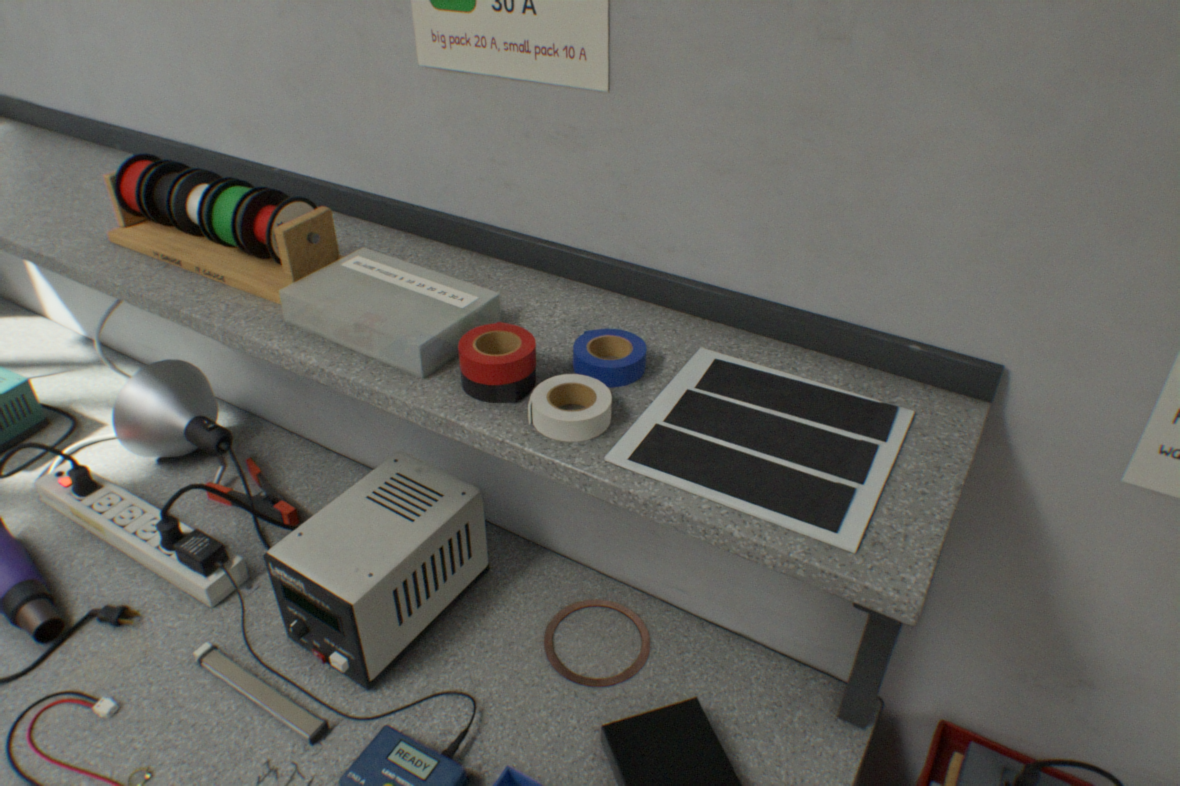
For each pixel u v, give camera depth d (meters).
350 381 0.683
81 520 1.084
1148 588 0.682
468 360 0.639
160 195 0.837
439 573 0.939
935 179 0.614
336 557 0.871
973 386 0.662
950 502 0.567
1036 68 0.546
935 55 0.574
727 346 0.727
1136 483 0.644
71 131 1.165
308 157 0.956
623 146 0.737
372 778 0.787
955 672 0.833
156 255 0.853
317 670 0.921
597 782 0.818
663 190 0.738
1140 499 0.650
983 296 0.638
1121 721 0.759
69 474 1.076
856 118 0.623
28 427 1.243
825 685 0.911
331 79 0.879
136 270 0.835
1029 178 0.581
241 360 1.253
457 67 0.785
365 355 0.710
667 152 0.718
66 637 0.946
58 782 0.807
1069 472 0.670
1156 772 0.765
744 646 0.953
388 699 0.892
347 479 1.182
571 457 0.603
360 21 0.820
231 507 1.132
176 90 1.022
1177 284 0.564
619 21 0.682
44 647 0.938
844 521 0.547
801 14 0.606
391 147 0.882
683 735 0.828
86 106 1.142
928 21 0.566
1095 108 0.539
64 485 1.107
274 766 0.827
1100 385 0.624
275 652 0.939
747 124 0.669
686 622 0.981
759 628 0.951
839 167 0.647
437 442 1.096
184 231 0.846
